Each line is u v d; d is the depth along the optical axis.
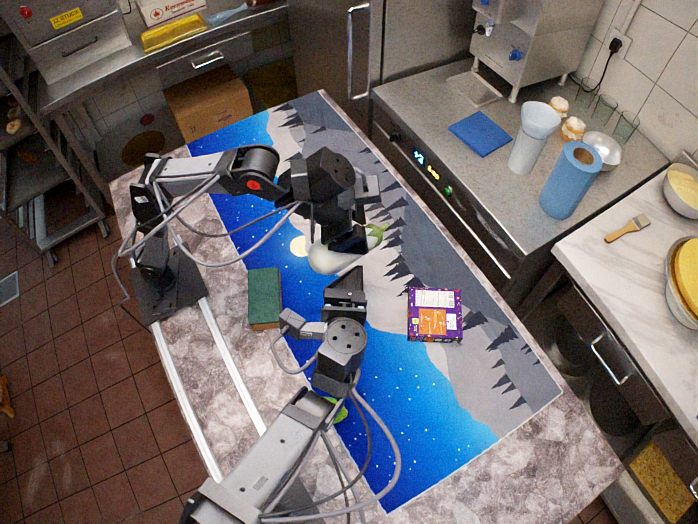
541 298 1.263
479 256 1.249
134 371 1.785
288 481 0.473
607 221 1.078
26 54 1.661
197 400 0.938
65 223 2.218
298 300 1.065
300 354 0.995
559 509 0.798
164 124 2.310
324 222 0.718
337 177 0.618
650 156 1.220
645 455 1.350
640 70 1.152
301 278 1.095
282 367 0.646
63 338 1.856
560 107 1.228
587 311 1.072
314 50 1.618
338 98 1.645
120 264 2.068
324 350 0.563
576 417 0.903
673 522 1.222
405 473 0.858
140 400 1.719
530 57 1.142
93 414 1.675
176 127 2.290
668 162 1.211
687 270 0.855
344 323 0.593
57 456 1.565
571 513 0.791
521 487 0.831
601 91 1.352
